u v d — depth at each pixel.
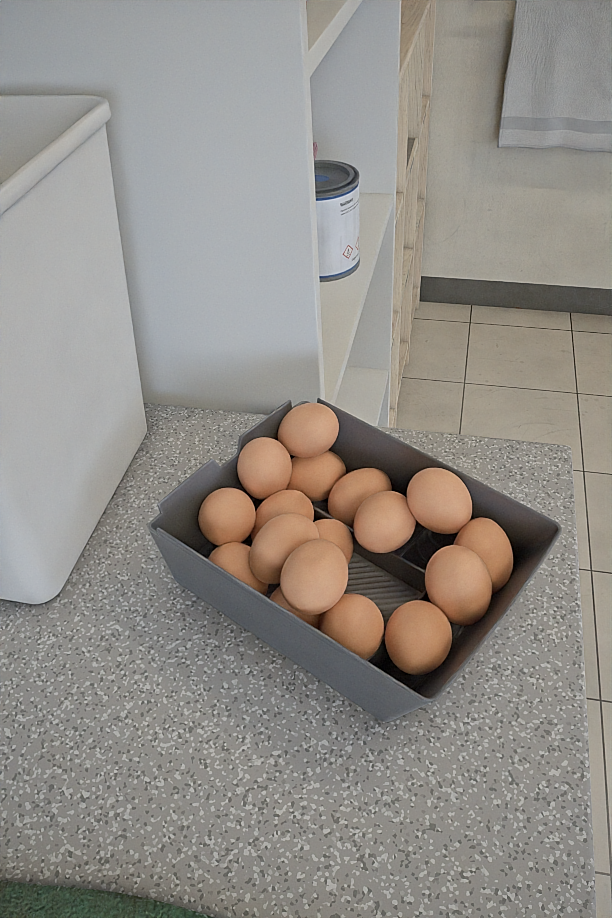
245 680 0.504
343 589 0.472
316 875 0.412
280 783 0.451
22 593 0.543
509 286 2.403
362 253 1.033
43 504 0.512
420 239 2.292
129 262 0.651
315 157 1.071
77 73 0.540
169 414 0.718
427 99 1.967
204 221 0.607
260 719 0.483
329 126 1.118
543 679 0.493
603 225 2.193
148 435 0.696
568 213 2.191
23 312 0.446
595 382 2.149
